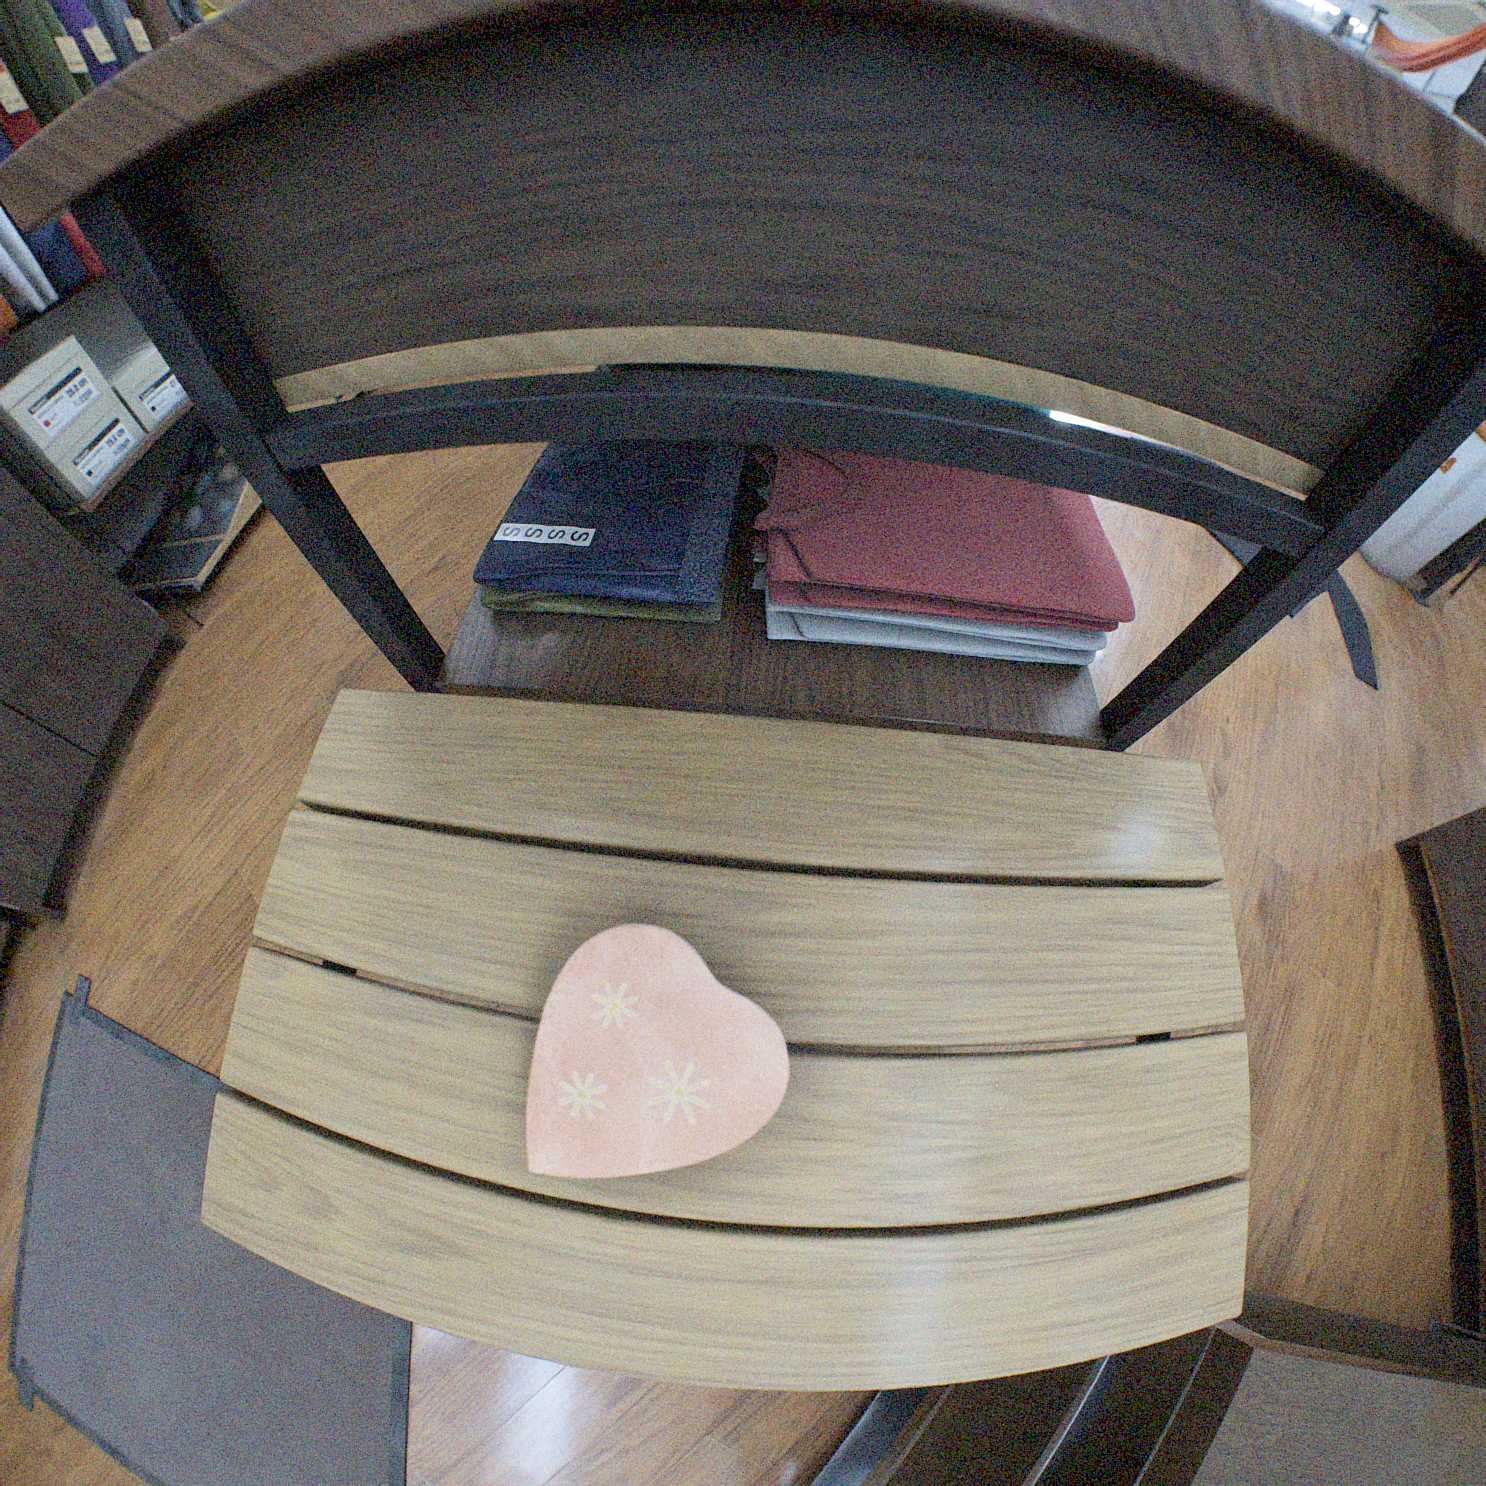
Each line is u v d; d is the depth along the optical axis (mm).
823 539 378
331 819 306
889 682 413
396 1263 192
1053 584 358
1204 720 869
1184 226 114
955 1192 218
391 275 160
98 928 649
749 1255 207
